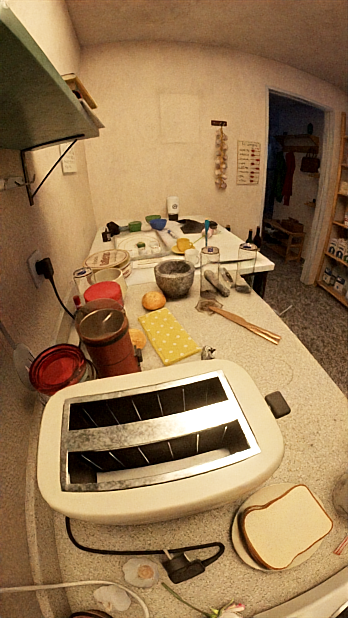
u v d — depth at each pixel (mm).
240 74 1074
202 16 549
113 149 1238
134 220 1432
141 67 936
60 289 637
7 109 131
